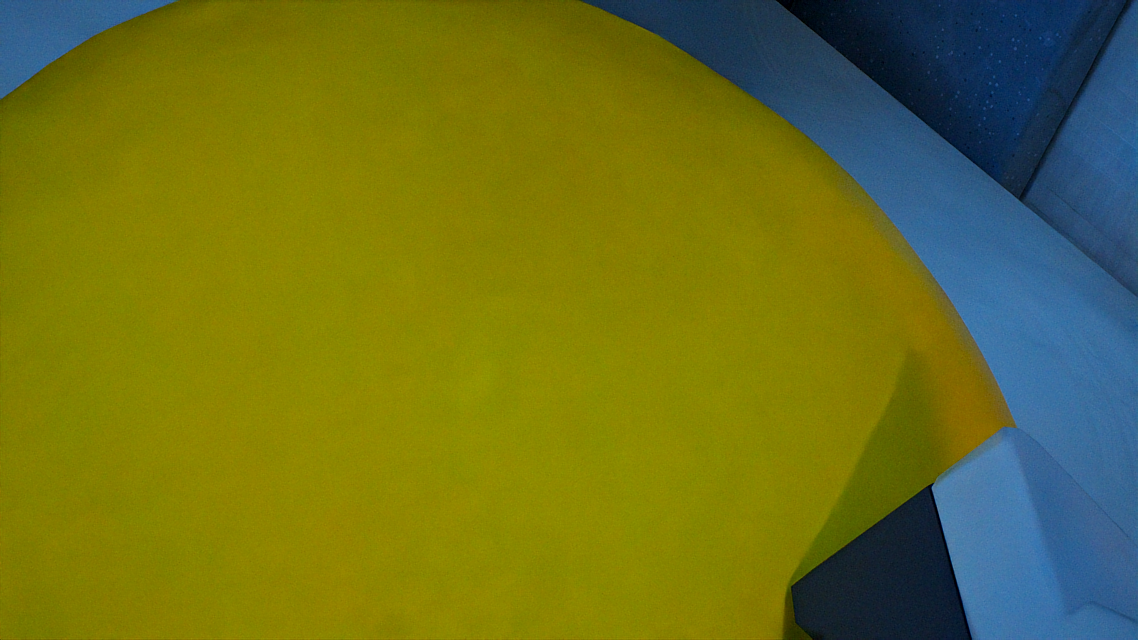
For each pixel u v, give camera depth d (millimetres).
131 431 110
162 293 114
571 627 105
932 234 460
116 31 142
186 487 108
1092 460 397
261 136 120
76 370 113
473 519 107
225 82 125
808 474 116
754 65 505
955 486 107
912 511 108
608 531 108
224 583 105
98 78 131
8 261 119
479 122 121
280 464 107
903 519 108
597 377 112
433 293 112
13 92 142
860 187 143
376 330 111
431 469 108
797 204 128
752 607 110
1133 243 556
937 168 496
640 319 115
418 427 108
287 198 116
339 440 108
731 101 136
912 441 122
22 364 114
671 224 120
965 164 507
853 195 136
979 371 135
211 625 104
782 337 119
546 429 110
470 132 120
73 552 108
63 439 111
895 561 106
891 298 129
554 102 124
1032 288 457
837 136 487
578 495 109
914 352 127
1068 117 568
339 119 120
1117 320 462
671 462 112
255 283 113
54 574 108
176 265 115
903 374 125
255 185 117
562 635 105
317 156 118
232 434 108
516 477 108
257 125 120
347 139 119
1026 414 402
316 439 108
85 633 106
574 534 108
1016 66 555
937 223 467
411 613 104
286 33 130
